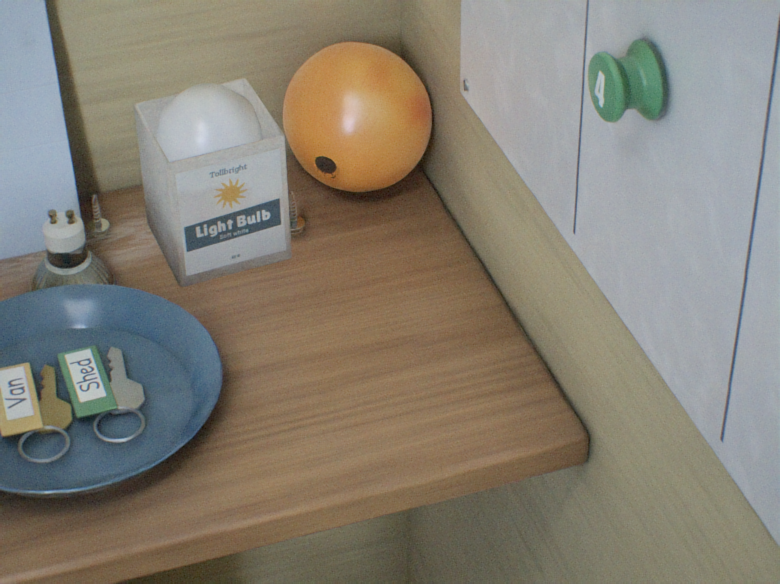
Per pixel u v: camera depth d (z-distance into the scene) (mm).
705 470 733
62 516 815
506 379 891
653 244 716
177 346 902
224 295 949
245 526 813
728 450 686
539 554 992
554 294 872
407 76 983
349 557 1308
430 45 984
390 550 1319
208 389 863
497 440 855
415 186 1031
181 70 1000
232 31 996
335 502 824
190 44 991
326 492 827
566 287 853
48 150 960
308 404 878
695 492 748
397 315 934
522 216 894
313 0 1002
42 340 915
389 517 1295
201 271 953
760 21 583
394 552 1322
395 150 977
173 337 905
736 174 627
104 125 1005
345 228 998
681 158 670
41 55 936
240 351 911
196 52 996
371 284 956
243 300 946
